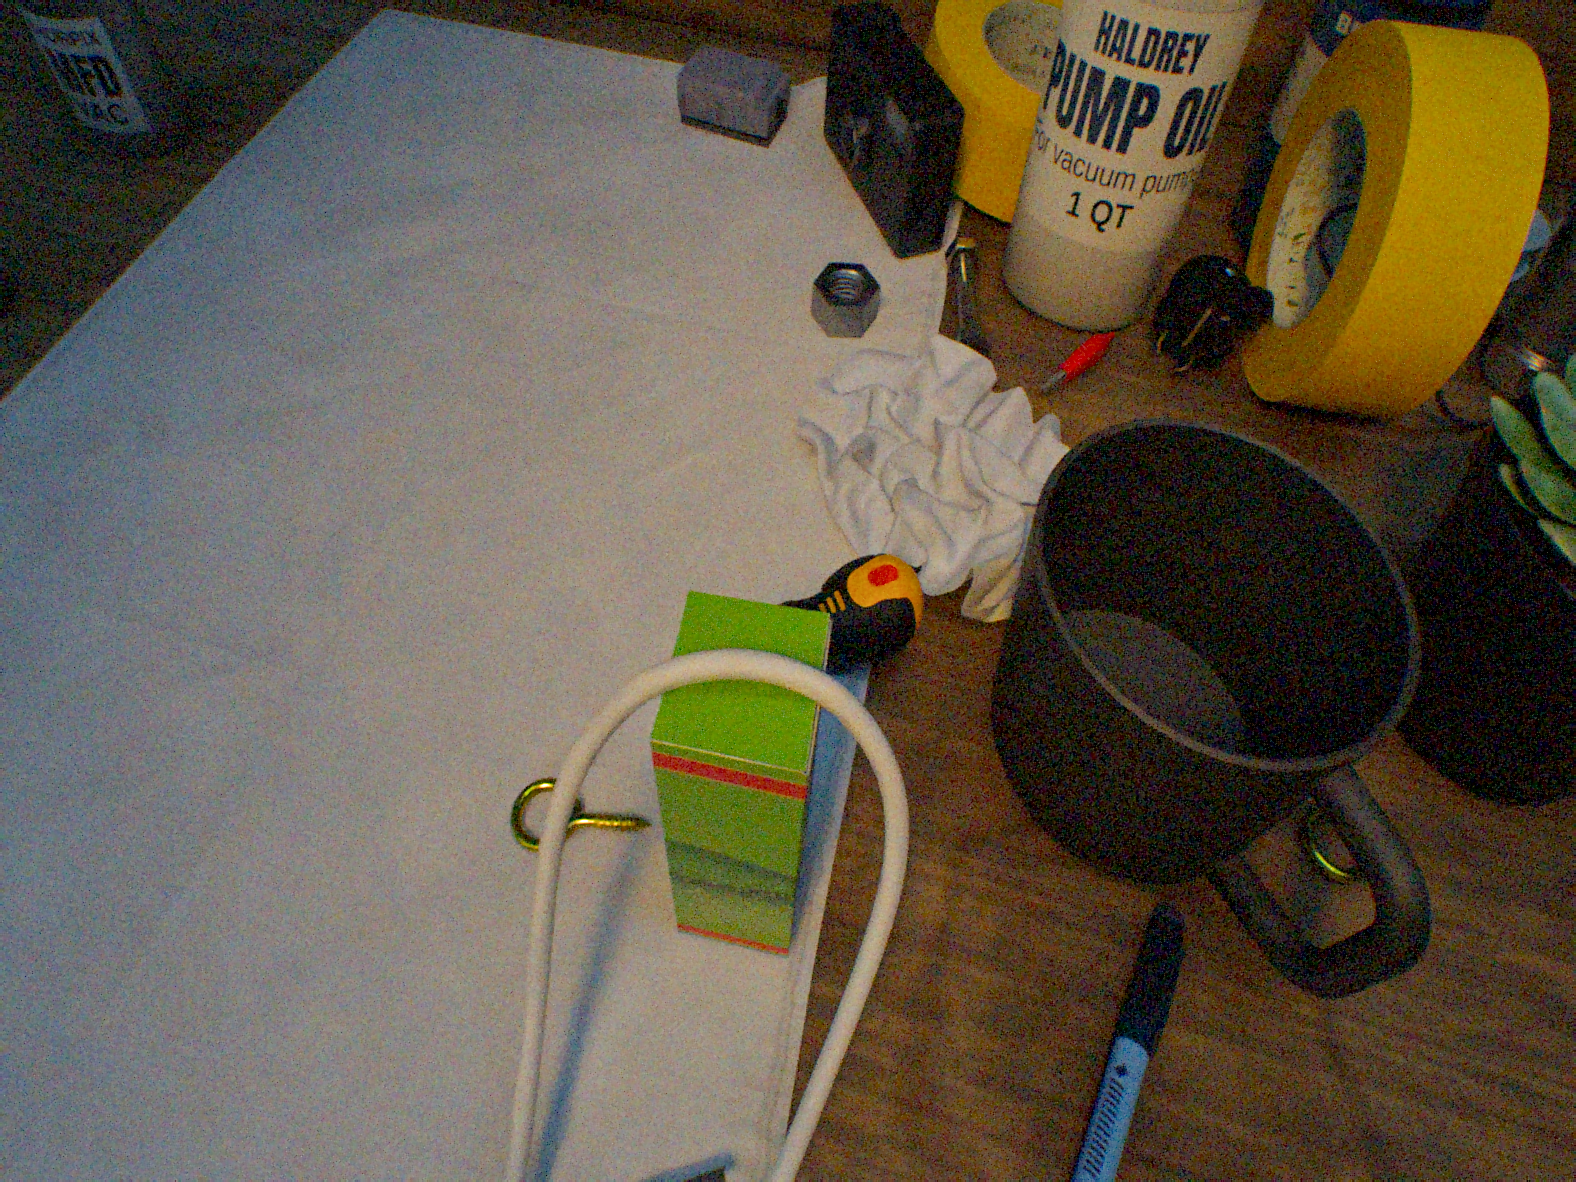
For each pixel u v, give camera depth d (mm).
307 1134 250
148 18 593
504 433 397
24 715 317
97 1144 248
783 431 402
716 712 199
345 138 521
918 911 290
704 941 281
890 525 361
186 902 284
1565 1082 268
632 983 274
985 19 483
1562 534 248
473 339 430
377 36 586
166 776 306
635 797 307
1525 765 294
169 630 338
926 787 313
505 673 332
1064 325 445
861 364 417
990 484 374
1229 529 307
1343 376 361
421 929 281
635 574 358
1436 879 300
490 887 289
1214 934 288
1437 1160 256
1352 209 405
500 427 399
